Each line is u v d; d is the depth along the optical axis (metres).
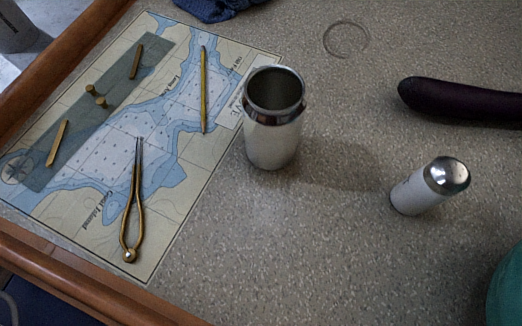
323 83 0.399
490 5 0.462
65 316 0.519
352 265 0.293
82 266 0.298
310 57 0.421
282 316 0.274
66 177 0.343
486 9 0.458
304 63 0.416
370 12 0.461
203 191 0.332
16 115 0.380
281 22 0.456
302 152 0.352
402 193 0.294
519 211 0.313
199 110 0.383
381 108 0.378
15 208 0.328
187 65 0.419
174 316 0.276
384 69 0.408
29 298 0.535
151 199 0.329
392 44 0.429
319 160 0.346
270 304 0.279
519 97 0.331
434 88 0.333
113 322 0.275
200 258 0.299
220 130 0.368
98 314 0.278
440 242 0.301
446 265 0.291
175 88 0.400
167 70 0.415
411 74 0.402
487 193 0.323
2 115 0.364
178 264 0.297
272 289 0.285
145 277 0.292
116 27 0.459
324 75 0.405
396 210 0.317
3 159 0.356
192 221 0.317
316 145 0.356
